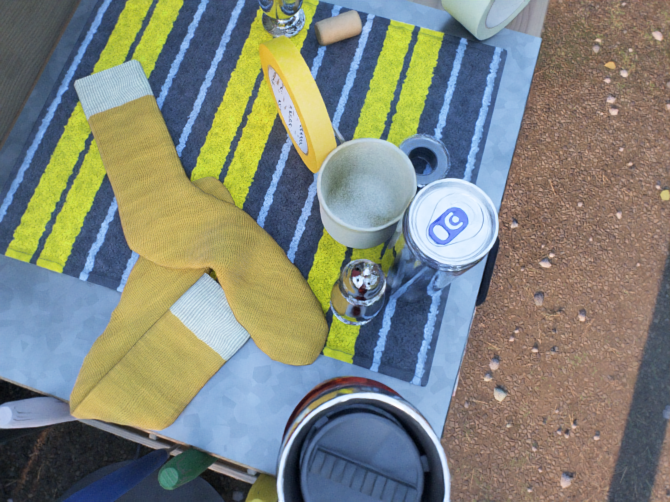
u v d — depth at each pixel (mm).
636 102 1454
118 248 445
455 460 1210
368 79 488
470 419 1234
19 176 462
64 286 440
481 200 295
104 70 481
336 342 426
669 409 1236
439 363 425
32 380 420
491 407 1241
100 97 474
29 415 375
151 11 507
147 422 391
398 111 480
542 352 1275
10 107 470
